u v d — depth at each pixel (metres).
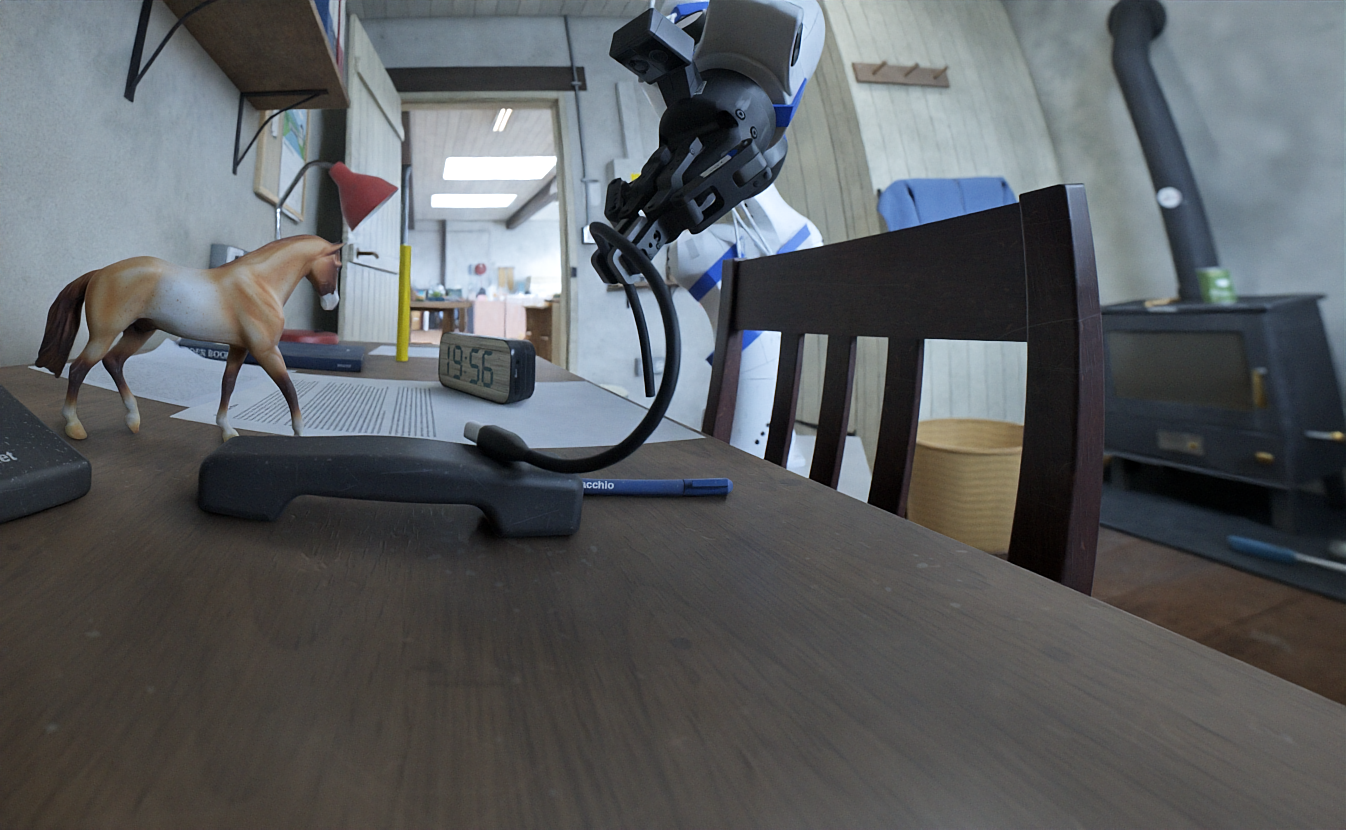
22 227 0.520
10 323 0.490
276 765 0.066
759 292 0.420
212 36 0.963
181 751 0.068
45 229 0.559
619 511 0.191
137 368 0.562
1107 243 0.748
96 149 0.666
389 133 2.624
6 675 0.079
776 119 0.266
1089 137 0.833
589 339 2.405
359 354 0.741
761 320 0.406
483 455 0.205
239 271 0.326
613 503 0.201
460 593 0.139
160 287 0.307
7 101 0.498
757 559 0.122
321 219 2.267
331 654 0.108
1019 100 1.089
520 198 10.364
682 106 0.284
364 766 0.066
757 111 0.255
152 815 0.050
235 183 1.207
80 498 0.196
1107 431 0.528
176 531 0.180
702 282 0.646
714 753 0.052
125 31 0.731
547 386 0.542
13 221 0.506
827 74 1.470
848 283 0.286
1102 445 0.076
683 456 0.251
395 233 2.665
